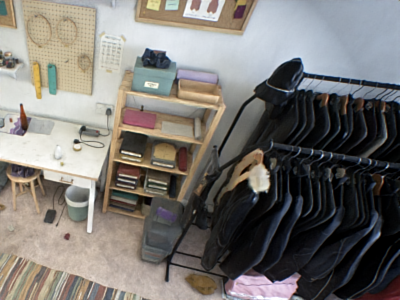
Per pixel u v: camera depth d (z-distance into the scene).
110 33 1.778
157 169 2.097
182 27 1.643
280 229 1.374
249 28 1.580
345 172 1.335
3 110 2.436
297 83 1.494
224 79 1.813
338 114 1.466
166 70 1.588
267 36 1.588
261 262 1.540
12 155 2.015
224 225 1.511
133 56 1.848
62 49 1.908
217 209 1.875
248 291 2.024
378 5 1.391
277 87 1.499
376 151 1.492
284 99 1.502
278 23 1.534
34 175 2.304
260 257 1.461
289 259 1.541
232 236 1.532
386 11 1.400
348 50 1.551
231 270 1.646
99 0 1.659
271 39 1.594
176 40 1.714
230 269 1.649
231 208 1.448
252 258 1.486
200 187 1.544
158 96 1.679
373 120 1.452
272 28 1.556
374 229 1.273
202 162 2.348
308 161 1.460
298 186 1.313
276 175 1.330
